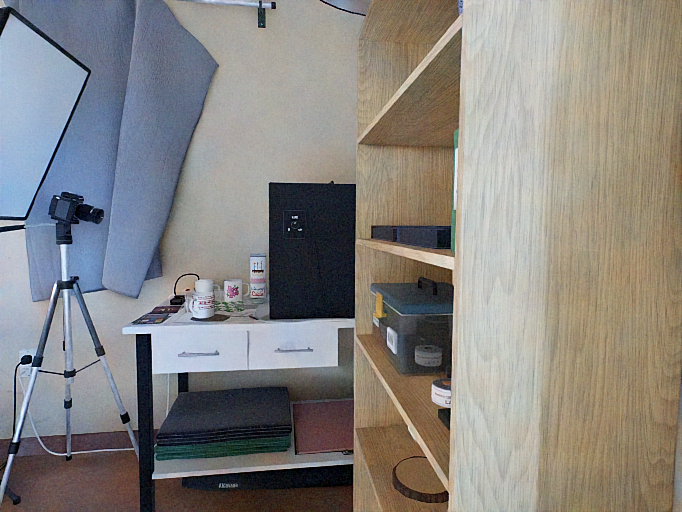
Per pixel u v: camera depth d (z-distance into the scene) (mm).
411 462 1120
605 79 536
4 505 1572
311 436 1662
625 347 571
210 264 1949
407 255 757
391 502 992
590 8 525
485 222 530
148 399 1400
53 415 1911
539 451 566
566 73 528
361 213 1298
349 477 1640
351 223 1466
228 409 1691
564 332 557
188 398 1797
